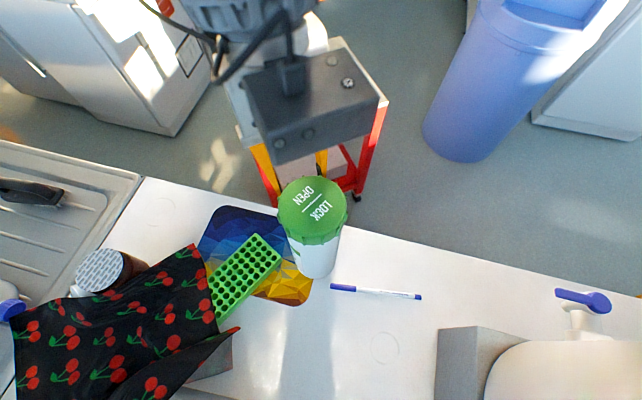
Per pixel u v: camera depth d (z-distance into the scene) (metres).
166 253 0.524
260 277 0.475
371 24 2.343
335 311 0.478
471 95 1.323
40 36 1.269
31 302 0.488
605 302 0.292
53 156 0.621
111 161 1.701
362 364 0.442
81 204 0.576
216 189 1.612
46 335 0.457
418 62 2.122
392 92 1.975
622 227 1.507
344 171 1.367
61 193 0.556
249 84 0.152
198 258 0.496
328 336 0.460
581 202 1.576
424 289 0.495
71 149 1.742
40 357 0.445
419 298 0.481
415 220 1.524
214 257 0.520
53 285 0.495
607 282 1.373
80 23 1.139
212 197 0.579
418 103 1.926
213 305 0.457
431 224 1.513
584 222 1.520
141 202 0.573
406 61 2.128
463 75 1.310
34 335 0.455
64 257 0.525
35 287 0.500
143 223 0.552
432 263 0.516
